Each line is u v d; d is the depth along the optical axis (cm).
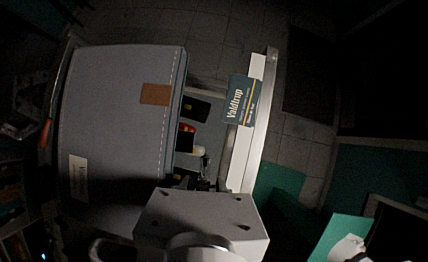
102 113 24.8
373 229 70.1
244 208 18.1
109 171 25.0
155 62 25.0
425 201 29.9
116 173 25.1
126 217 25.3
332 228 46.2
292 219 84.3
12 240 49.4
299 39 124.9
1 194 49.9
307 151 127.4
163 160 25.4
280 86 125.4
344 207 96.6
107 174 25.0
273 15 124.1
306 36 125.2
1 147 62.2
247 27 123.4
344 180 105.4
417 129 47.3
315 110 126.5
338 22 123.9
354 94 109.9
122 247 9.3
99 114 24.8
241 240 13.2
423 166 38.9
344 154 112.3
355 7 93.4
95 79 24.6
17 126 114.2
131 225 25.3
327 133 127.9
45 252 83.7
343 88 125.2
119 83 24.8
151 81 25.0
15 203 63.6
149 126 25.2
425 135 40.5
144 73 25.0
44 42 114.0
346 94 120.6
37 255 70.9
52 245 25.4
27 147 94.2
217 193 21.0
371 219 47.3
